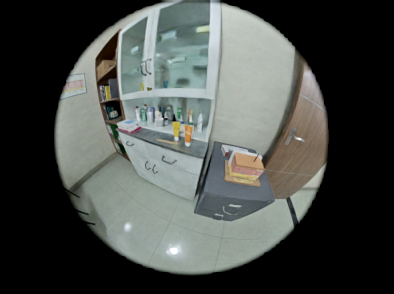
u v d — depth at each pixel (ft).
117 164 3.911
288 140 1.304
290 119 1.144
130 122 1.979
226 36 1.165
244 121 2.152
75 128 1.777
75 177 1.662
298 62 0.663
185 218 2.217
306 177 1.308
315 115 0.705
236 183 1.348
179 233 1.716
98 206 1.606
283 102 1.428
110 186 2.631
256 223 1.716
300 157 1.267
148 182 3.386
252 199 1.019
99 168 3.219
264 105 1.723
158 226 1.827
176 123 1.576
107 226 1.162
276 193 2.171
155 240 1.373
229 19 0.818
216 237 1.579
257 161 1.327
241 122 2.199
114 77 2.522
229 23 0.900
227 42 1.258
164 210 2.399
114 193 2.425
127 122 2.016
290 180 1.678
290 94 1.226
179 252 1.138
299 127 1.058
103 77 1.984
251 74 1.494
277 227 1.222
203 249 1.243
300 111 0.921
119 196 2.399
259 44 0.973
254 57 1.230
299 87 0.755
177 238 1.555
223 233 1.674
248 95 1.788
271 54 0.979
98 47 1.305
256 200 0.988
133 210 2.104
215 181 1.419
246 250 0.947
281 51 0.787
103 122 3.317
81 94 1.694
